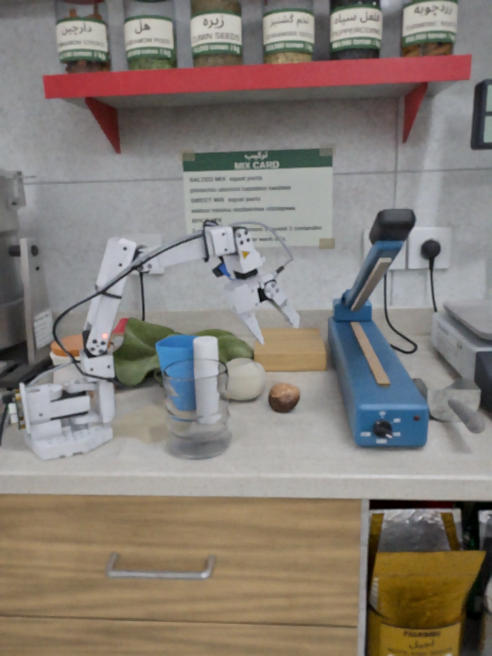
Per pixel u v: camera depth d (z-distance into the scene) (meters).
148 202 1.091
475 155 1.023
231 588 0.651
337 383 0.850
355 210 1.066
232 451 0.640
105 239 1.117
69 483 0.605
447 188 1.043
